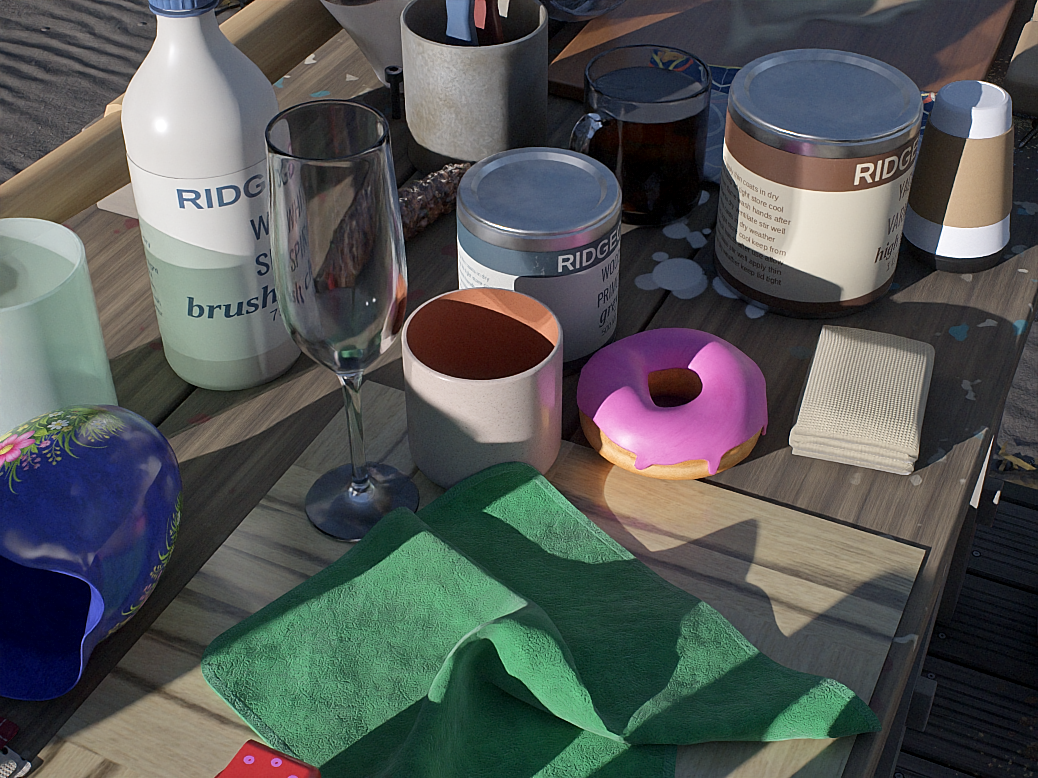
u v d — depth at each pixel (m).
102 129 0.894
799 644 0.696
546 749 0.648
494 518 0.758
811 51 0.897
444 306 0.779
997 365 0.860
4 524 0.623
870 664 0.687
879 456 0.783
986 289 0.918
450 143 0.991
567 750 0.647
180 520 0.707
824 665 0.687
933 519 0.762
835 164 0.826
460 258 0.836
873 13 1.185
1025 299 0.909
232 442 0.810
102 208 0.990
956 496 0.775
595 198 0.819
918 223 0.924
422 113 0.990
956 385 0.846
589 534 0.749
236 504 0.773
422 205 0.953
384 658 0.688
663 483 0.782
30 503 0.634
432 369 0.799
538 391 0.736
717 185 1.012
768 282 0.886
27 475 0.642
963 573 1.723
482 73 0.956
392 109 1.079
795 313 0.892
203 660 0.687
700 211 0.987
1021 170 1.026
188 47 0.735
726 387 0.784
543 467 0.771
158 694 0.675
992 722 1.658
